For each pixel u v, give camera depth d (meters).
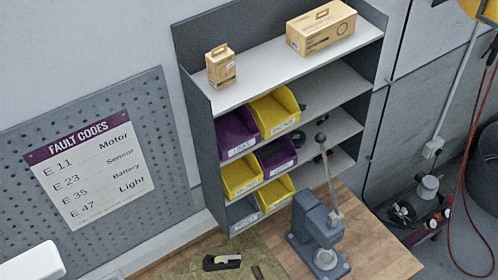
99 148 1.364
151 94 1.344
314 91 1.625
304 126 1.816
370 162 2.448
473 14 1.765
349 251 1.959
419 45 2.045
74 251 1.602
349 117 1.837
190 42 1.300
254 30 1.407
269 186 1.899
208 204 1.817
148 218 1.718
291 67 1.379
